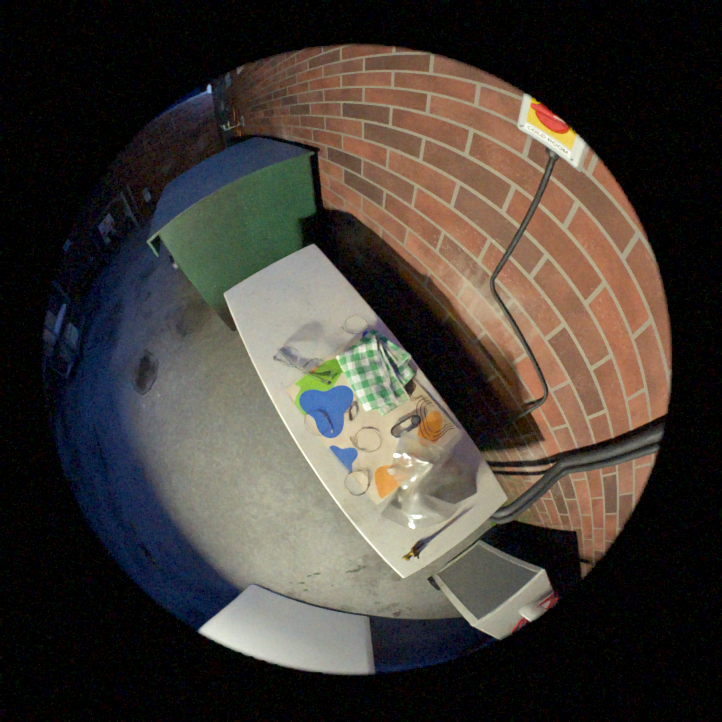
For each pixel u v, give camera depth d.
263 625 0.345
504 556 0.538
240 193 0.614
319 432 0.462
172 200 0.576
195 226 0.600
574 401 0.357
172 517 0.867
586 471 0.303
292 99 0.429
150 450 1.024
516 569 0.394
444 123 0.244
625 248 0.092
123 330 1.358
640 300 0.099
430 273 0.639
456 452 0.446
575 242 0.208
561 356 0.361
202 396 1.175
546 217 0.236
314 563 0.861
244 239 0.803
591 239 0.167
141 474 0.944
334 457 0.446
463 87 0.107
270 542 0.897
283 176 0.654
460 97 0.143
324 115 0.448
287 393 0.489
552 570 0.437
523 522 0.754
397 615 0.677
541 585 0.213
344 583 0.810
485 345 0.593
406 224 0.591
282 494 1.006
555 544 0.467
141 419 1.094
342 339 0.536
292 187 0.722
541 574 0.248
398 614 0.681
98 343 1.322
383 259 0.815
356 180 0.628
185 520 0.879
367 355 0.497
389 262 0.793
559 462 0.401
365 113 0.351
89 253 1.354
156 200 2.198
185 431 1.095
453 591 0.513
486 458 0.891
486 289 0.485
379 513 0.403
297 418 0.473
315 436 0.460
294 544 0.903
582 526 0.296
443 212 0.451
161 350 1.280
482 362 0.642
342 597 0.763
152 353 1.272
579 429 0.354
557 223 0.222
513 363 0.521
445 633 0.491
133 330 1.351
